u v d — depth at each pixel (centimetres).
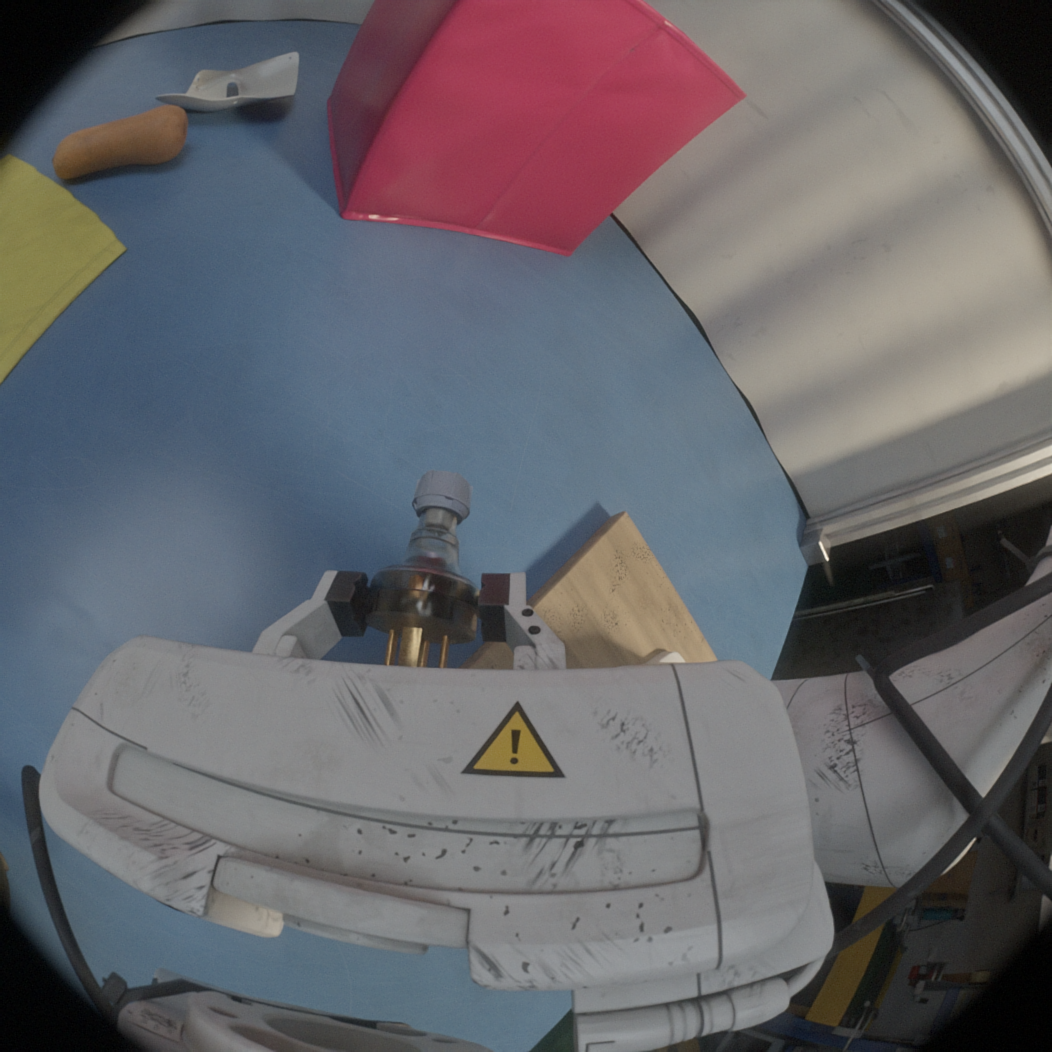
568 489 35.1
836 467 57.3
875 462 52.5
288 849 6.5
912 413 44.5
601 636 30.6
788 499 60.6
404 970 17.4
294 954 14.6
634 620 32.8
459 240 36.5
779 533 55.5
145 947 9.6
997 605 9.9
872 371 46.2
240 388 22.6
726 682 9.7
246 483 21.8
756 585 48.2
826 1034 61.7
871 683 15.0
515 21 15.4
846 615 122.1
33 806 5.9
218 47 24.3
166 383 19.8
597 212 38.8
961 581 230.6
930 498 44.2
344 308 28.0
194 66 22.1
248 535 21.2
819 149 33.4
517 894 6.0
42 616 12.9
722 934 5.0
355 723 8.9
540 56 18.8
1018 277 24.5
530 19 15.3
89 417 16.5
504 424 33.3
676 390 49.3
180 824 6.2
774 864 5.9
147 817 5.9
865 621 114.3
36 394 14.1
